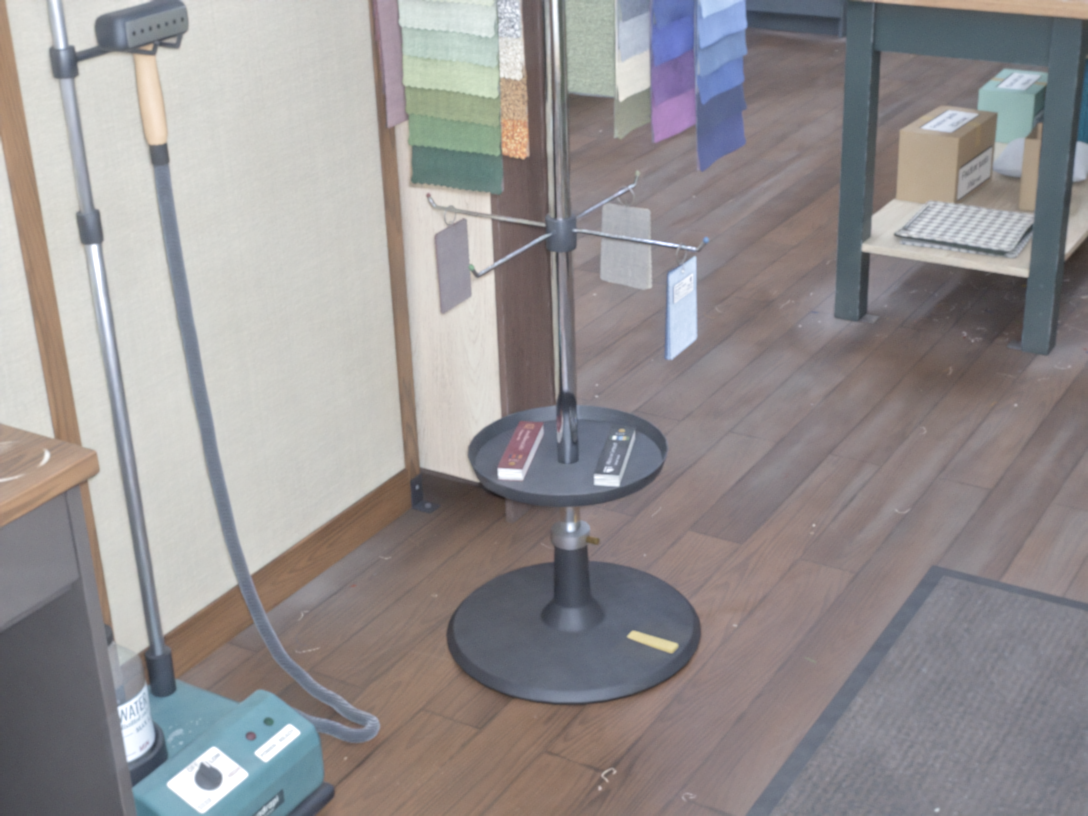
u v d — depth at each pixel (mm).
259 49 2857
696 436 3828
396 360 3403
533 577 3219
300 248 3061
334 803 2659
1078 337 4279
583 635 3011
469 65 2365
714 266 4847
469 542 3413
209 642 3050
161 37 2290
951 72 6842
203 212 2816
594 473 2830
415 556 3368
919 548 3330
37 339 2549
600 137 6132
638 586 3175
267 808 2494
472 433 3441
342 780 2712
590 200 5452
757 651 3014
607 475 2827
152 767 2477
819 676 2936
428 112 2431
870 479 3606
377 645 3074
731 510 3500
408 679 2970
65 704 2190
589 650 2973
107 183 2612
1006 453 3697
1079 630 3033
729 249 4976
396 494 3493
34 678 2205
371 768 2739
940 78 6758
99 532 2751
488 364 3346
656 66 2455
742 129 2593
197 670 3019
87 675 2137
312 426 3200
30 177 2467
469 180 2442
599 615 3051
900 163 4605
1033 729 2767
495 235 3210
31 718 2247
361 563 3350
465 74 2374
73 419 2640
